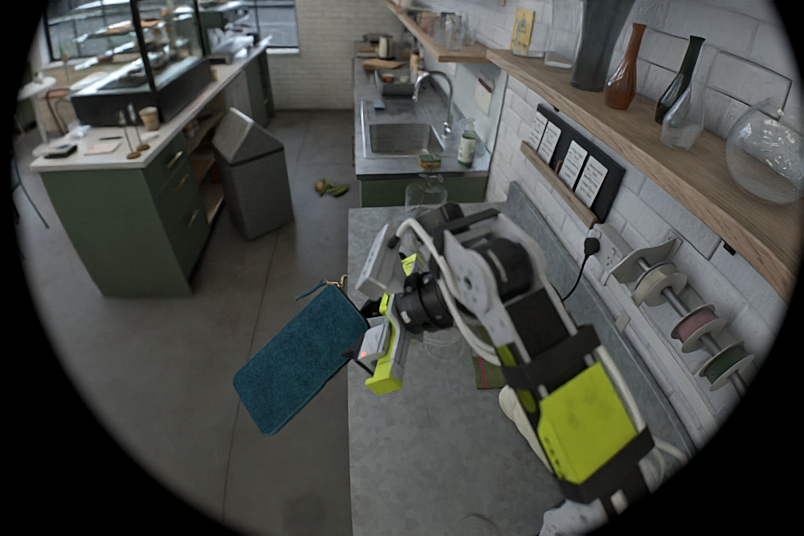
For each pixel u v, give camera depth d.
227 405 1.446
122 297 1.877
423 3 3.039
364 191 1.571
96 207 1.568
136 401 1.383
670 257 0.646
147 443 1.229
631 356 0.718
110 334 1.657
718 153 0.474
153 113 1.704
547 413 0.239
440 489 0.575
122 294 1.878
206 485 1.140
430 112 2.218
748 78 0.478
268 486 1.184
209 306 1.902
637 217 0.743
